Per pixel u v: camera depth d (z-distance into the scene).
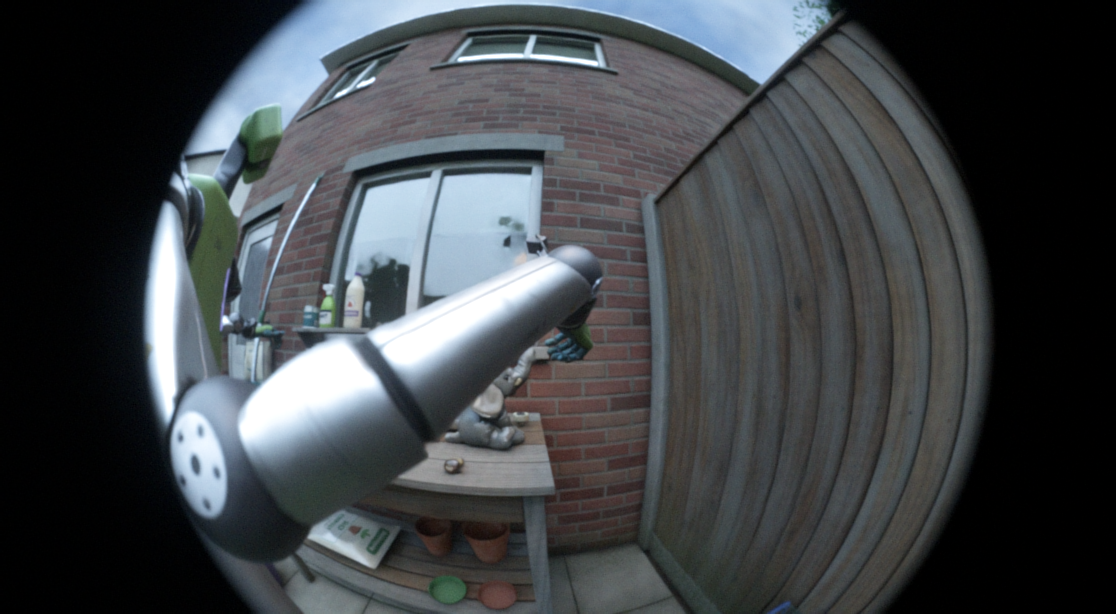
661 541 0.813
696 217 0.748
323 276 0.820
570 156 1.069
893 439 0.115
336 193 0.820
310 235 0.779
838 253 0.268
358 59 0.783
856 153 0.141
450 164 1.034
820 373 0.326
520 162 1.103
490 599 0.436
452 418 0.112
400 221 1.072
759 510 0.399
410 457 0.084
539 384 0.964
